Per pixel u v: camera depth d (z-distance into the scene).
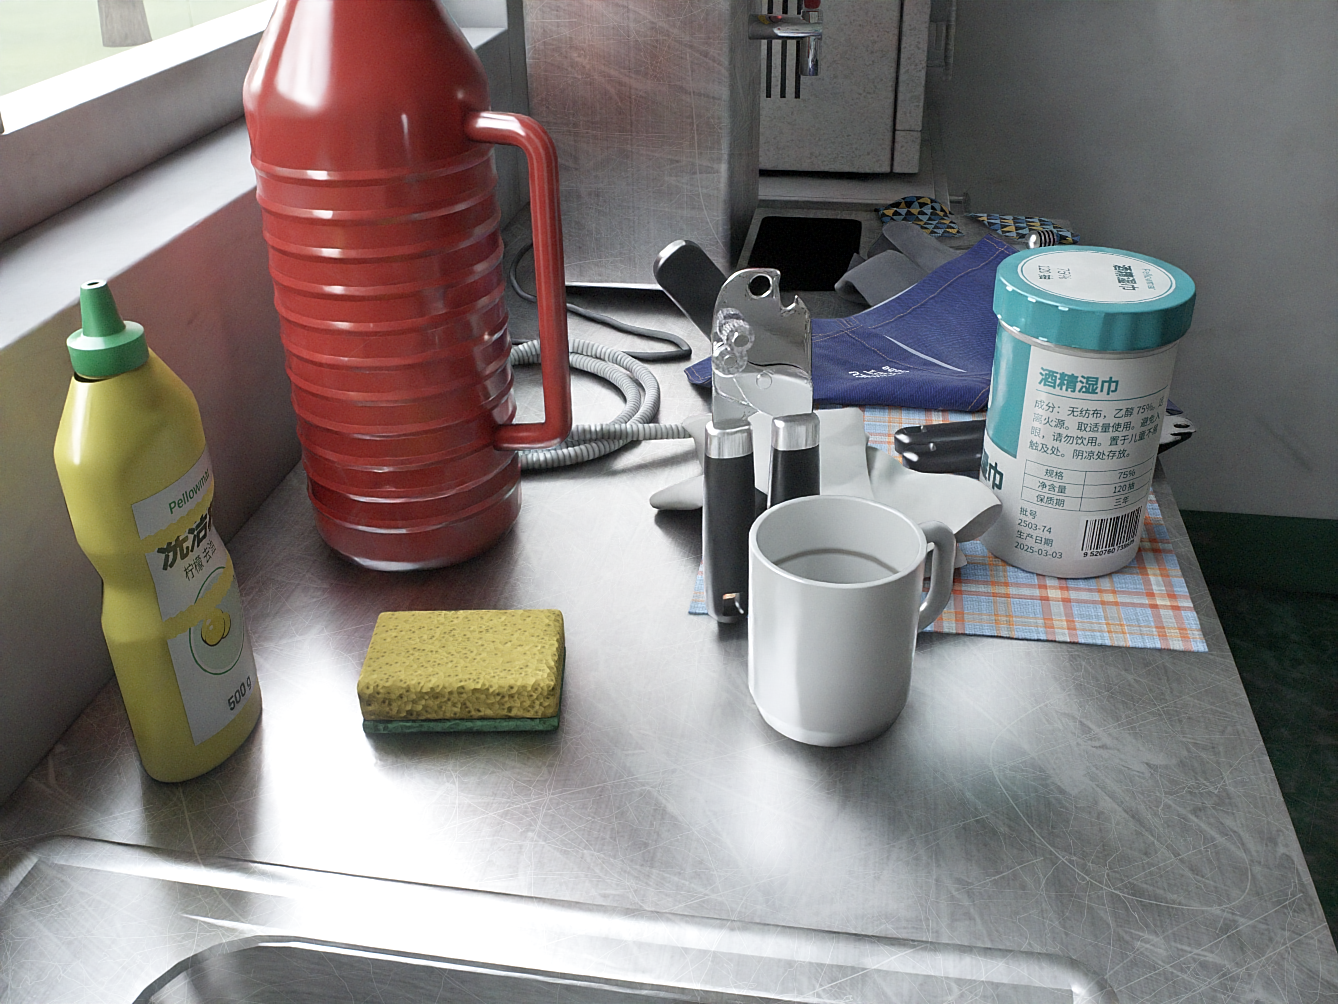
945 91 1.896
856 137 1.398
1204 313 1.996
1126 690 0.628
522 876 0.528
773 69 1.376
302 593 0.716
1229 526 2.167
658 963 0.484
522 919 0.503
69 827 0.554
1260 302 1.972
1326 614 2.143
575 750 0.597
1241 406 2.061
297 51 0.601
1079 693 0.627
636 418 0.880
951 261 1.035
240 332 0.766
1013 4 1.819
